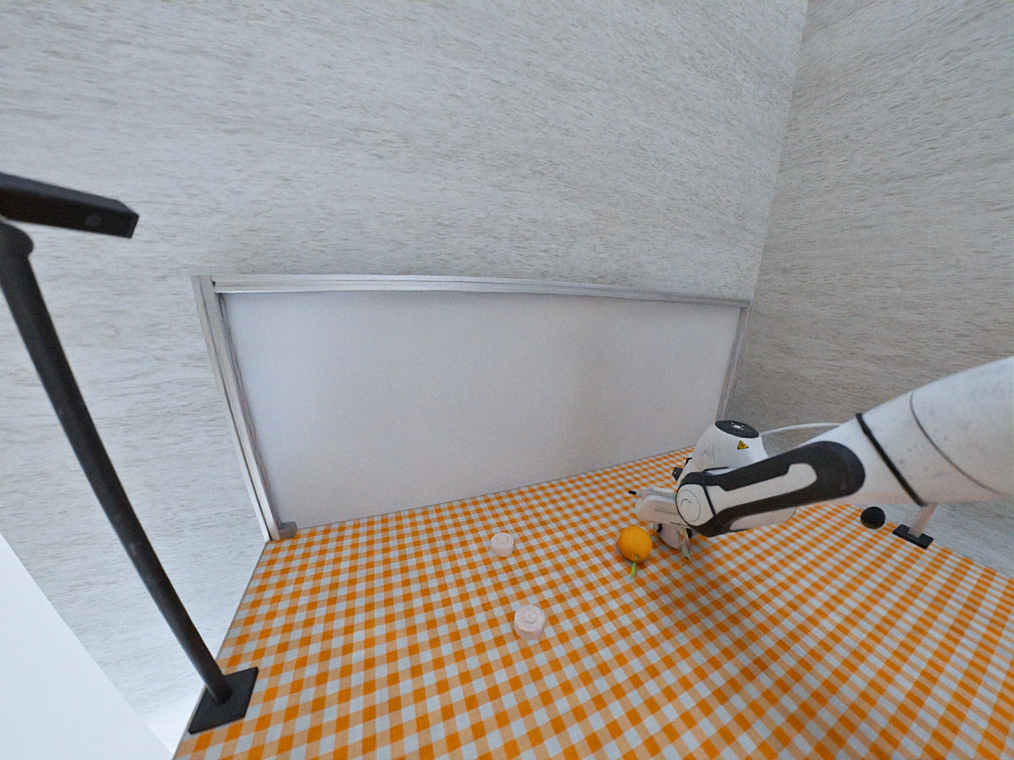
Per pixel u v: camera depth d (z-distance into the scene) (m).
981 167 0.606
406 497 0.740
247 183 0.490
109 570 0.571
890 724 0.331
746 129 0.883
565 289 0.705
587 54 0.637
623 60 0.672
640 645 0.443
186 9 0.389
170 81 0.409
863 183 0.799
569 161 0.703
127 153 0.415
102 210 0.217
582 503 0.796
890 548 0.616
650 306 0.845
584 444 0.906
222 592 0.683
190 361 0.534
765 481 0.334
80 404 0.216
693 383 1.019
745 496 0.356
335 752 0.313
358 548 0.619
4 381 0.431
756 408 1.176
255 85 0.451
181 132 0.433
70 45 0.355
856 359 0.871
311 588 0.519
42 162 0.380
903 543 0.629
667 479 0.906
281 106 0.473
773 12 0.790
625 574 0.576
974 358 0.656
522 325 0.718
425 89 0.547
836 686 0.375
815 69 0.848
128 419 0.518
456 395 0.709
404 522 0.705
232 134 0.460
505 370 0.737
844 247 0.864
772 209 1.032
